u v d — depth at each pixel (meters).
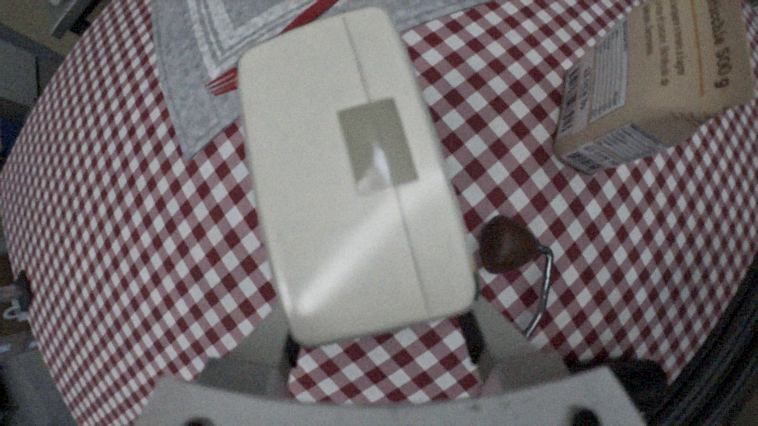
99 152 0.274
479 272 0.223
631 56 0.122
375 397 0.222
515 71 0.233
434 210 0.074
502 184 0.227
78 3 0.313
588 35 0.229
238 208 0.246
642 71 0.112
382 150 0.075
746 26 0.201
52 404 1.237
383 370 0.223
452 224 0.073
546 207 0.222
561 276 0.216
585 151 0.184
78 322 0.260
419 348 0.222
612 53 0.143
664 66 0.099
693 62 0.084
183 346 0.241
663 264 0.203
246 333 0.236
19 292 0.263
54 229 0.277
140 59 0.279
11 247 0.294
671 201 0.207
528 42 0.234
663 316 0.198
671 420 0.157
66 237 0.272
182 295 0.245
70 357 0.259
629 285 0.207
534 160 0.226
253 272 0.240
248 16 0.260
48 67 1.514
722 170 0.199
